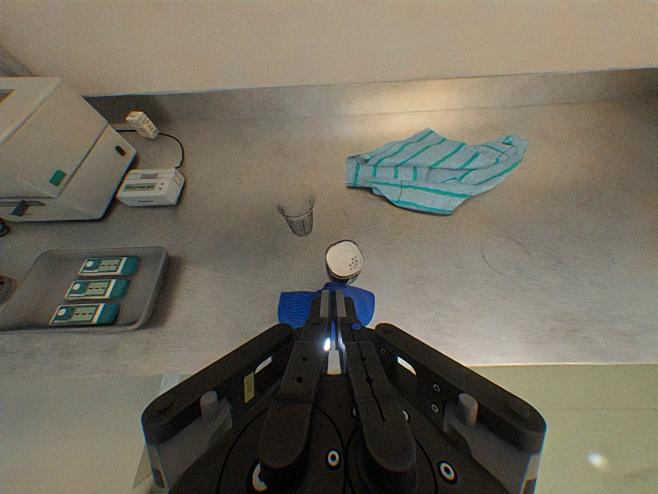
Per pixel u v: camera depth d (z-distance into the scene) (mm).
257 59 511
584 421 940
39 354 343
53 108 380
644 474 864
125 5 426
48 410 576
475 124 565
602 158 495
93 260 397
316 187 483
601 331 332
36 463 552
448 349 327
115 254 402
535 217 429
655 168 477
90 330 329
